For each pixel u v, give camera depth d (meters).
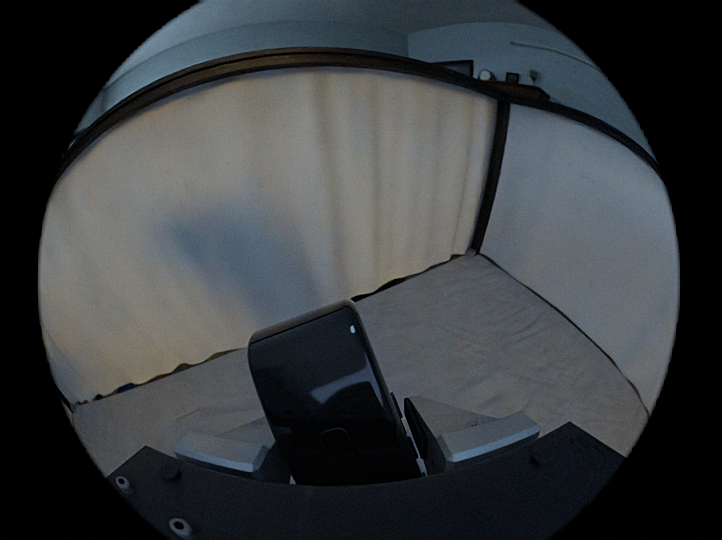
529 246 0.604
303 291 0.541
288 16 1.318
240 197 0.348
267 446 0.055
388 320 0.585
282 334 0.068
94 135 0.110
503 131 0.499
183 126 0.230
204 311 0.421
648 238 0.224
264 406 0.060
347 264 0.573
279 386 0.062
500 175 0.613
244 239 0.399
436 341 0.526
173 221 0.297
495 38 1.218
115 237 0.244
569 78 0.864
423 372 0.465
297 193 0.404
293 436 0.057
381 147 0.431
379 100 0.363
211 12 0.632
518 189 0.577
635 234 0.267
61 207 0.123
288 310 0.552
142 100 0.141
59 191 0.101
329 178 0.409
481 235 0.737
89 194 0.172
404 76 0.344
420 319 0.582
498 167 0.584
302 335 0.067
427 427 0.064
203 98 0.221
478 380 0.436
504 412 0.369
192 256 0.347
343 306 0.072
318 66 0.261
